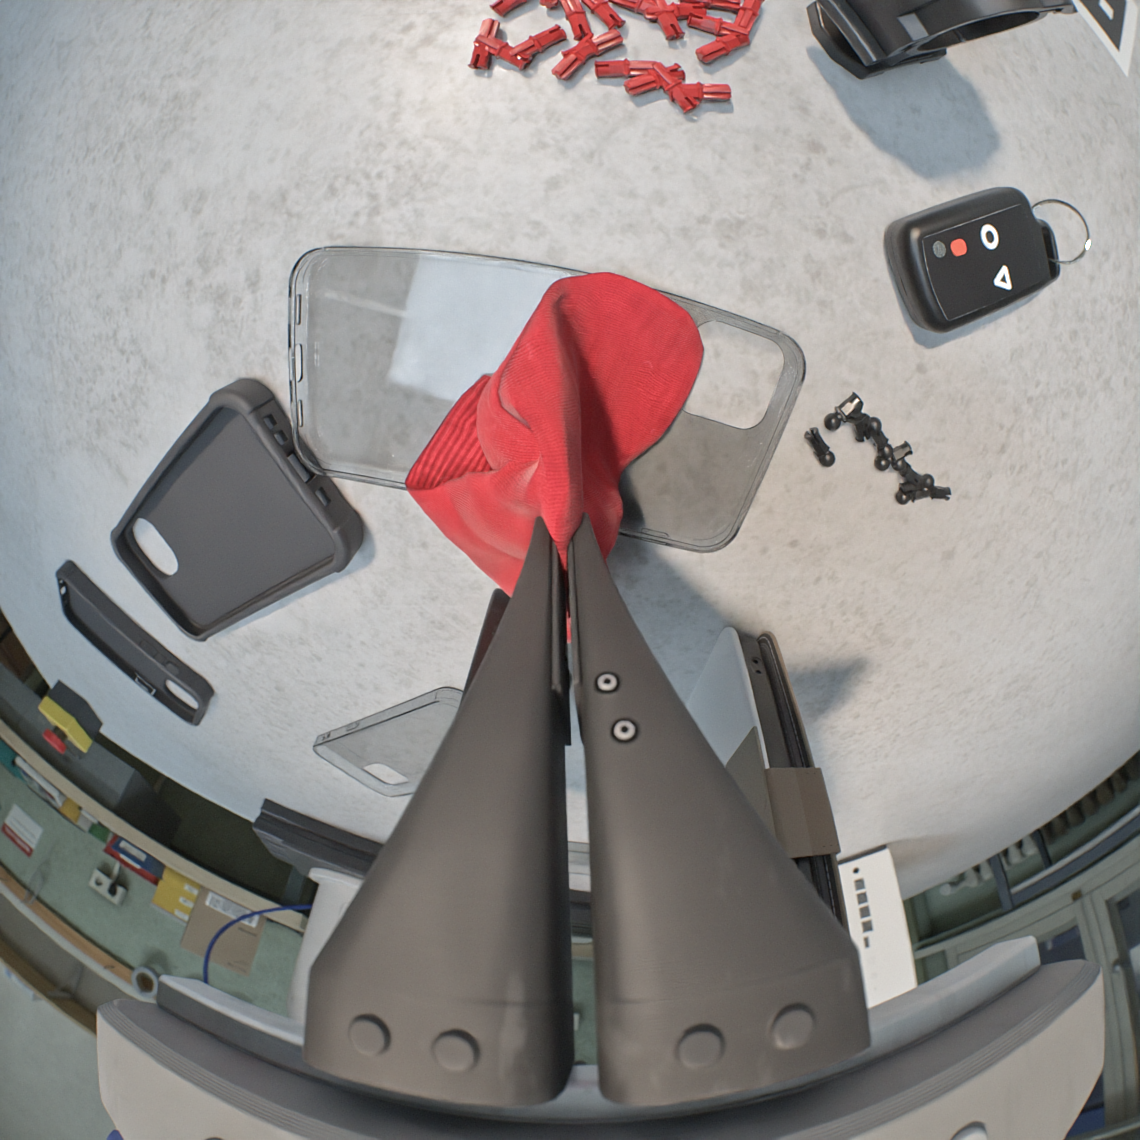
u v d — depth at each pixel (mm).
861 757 241
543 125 80
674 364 115
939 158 64
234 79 59
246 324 115
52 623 262
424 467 127
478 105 76
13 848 640
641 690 59
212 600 192
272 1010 857
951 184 68
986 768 265
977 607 160
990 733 229
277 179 86
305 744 284
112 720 379
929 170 67
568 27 60
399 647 202
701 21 53
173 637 228
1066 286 71
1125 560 128
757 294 103
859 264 92
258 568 174
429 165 87
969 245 68
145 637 227
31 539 192
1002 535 136
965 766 258
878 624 171
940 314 84
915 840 371
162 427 138
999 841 459
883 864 346
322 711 249
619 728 54
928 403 112
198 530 164
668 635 183
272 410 129
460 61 67
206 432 135
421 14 56
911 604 163
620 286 97
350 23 54
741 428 128
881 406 116
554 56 66
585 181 90
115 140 60
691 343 109
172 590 192
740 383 120
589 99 74
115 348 115
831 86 60
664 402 123
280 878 1254
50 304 96
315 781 328
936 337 99
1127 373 77
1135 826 281
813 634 177
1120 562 129
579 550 83
